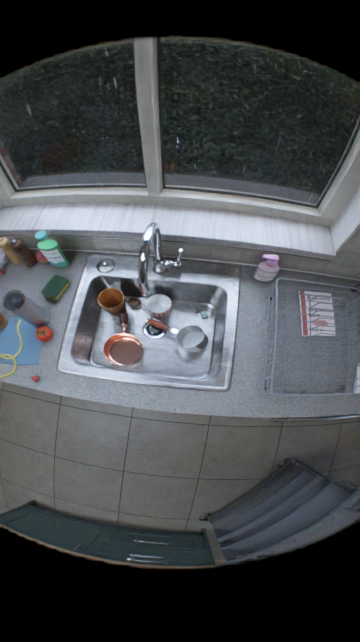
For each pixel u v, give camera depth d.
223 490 1.423
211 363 1.069
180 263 0.978
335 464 1.449
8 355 0.897
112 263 1.047
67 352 0.919
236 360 0.913
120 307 1.045
